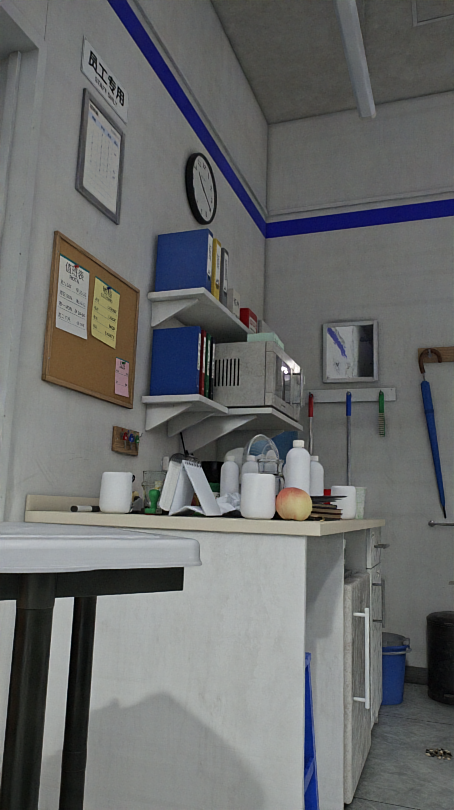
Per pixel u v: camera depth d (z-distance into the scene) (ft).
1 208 5.096
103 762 4.468
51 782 4.578
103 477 4.991
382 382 10.880
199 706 4.301
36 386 5.224
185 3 8.564
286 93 11.598
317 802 5.140
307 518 4.754
